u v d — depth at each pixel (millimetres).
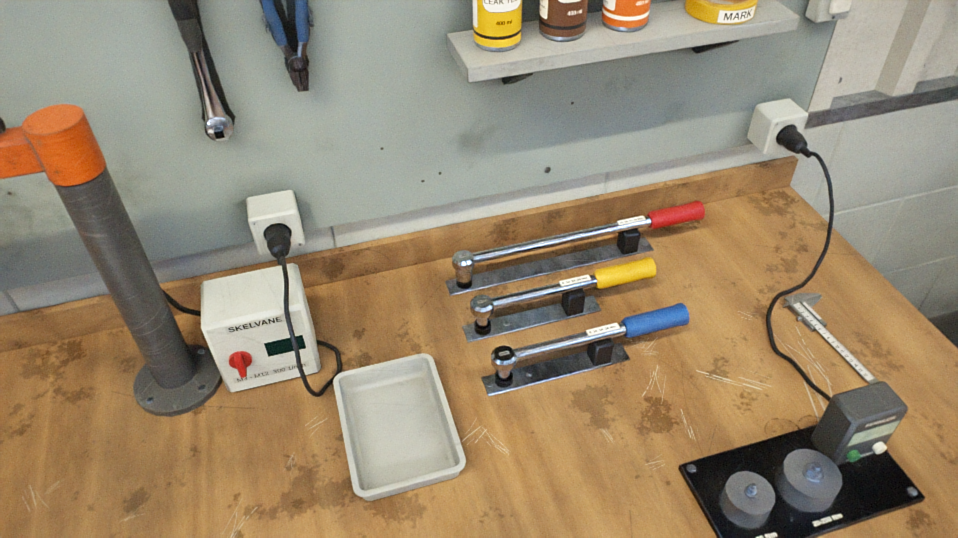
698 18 1030
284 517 932
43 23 854
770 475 952
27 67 881
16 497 957
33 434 1030
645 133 1240
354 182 1132
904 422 1024
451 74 1058
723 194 1400
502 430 1024
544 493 952
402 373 1088
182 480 973
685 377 1089
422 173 1159
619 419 1035
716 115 1261
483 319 1132
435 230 1256
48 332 1149
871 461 965
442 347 1139
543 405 1055
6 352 1144
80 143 787
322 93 1018
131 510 942
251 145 1038
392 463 985
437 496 951
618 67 1135
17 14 840
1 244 1025
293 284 1033
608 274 1152
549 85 1120
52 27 860
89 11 861
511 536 909
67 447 1014
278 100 1005
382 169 1131
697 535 906
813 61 1244
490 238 1296
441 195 1199
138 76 928
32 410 1061
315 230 1196
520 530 914
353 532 916
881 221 1646
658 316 1082
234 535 913
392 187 1160
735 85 1229
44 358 1134
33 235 1031
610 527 915
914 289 1888
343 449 1005
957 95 1439
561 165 1233
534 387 1079
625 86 1163
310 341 1053
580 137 1205
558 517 926
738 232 1333
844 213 1586
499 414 1045
